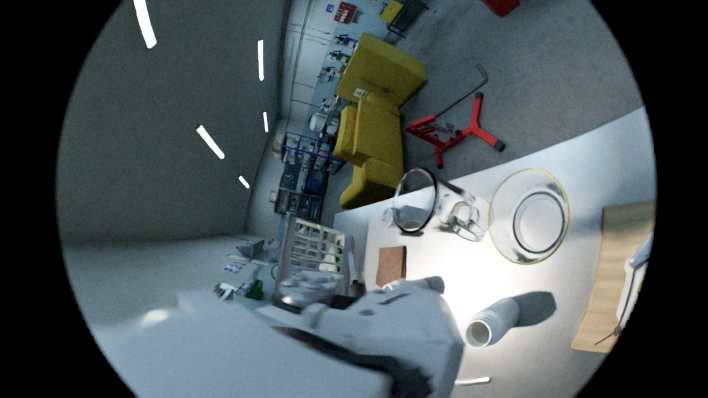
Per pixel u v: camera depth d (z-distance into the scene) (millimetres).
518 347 87
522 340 88
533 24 387
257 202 6025
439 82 1605
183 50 763
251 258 2207
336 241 892
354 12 2566
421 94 1926
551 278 94
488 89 986
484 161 1017
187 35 677
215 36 1119
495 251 186
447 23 1443
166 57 591
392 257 407
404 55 1768
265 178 6319
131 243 613
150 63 436
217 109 2094
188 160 1693
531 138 664
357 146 1549
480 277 194
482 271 195
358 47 1490
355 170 2422
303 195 6779
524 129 711
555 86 430
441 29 1575
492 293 165
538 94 572
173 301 468
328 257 798
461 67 1275
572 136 384
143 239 836
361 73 1860
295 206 6219
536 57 500
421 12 2144
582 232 70
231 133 2989
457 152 1284
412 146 1943
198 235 2264
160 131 964
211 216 2801
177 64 798
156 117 832
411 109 2103
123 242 506
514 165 181
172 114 1079
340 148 1619
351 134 1714
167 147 1162
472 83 1150
